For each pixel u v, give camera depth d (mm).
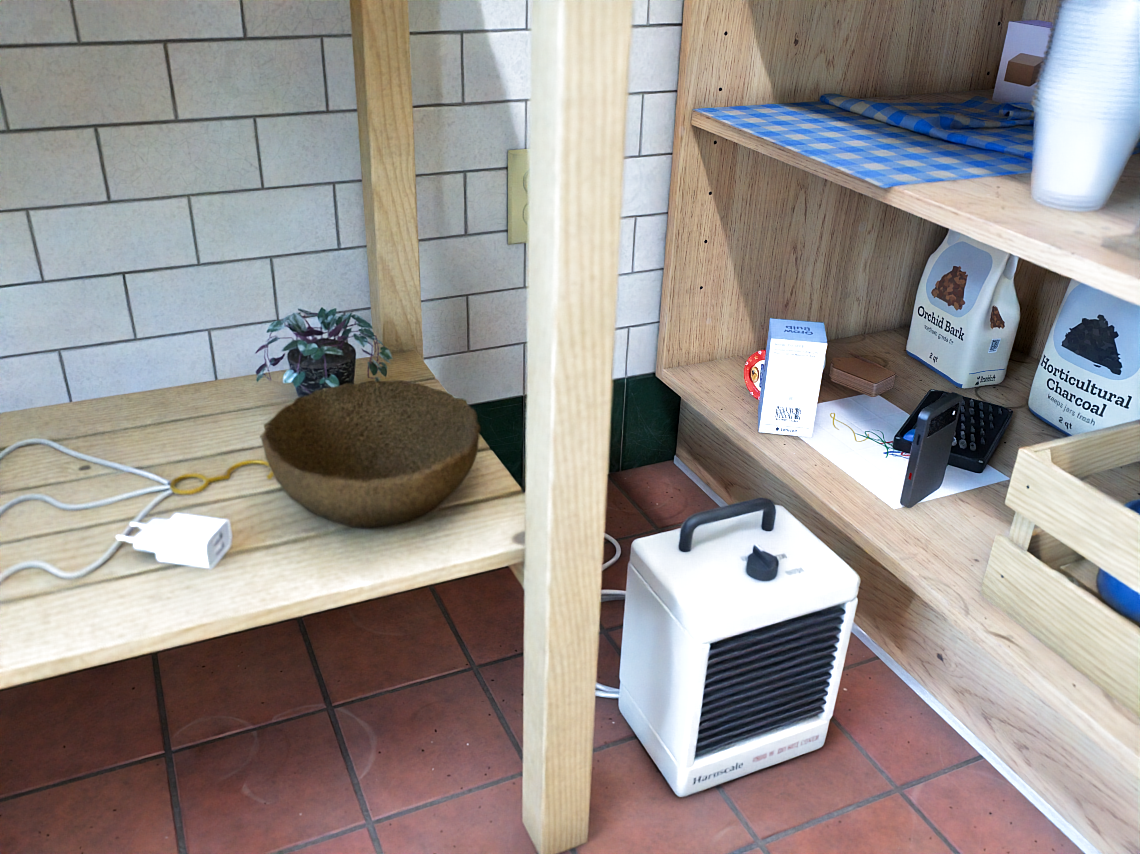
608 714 1048
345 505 749
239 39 1015
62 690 1058
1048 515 875
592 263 639
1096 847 901
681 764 924
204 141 1042
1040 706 932
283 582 742
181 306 1108
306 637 1144
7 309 1037
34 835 900
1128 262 764
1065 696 848
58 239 1027
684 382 1358
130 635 687
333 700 1055
